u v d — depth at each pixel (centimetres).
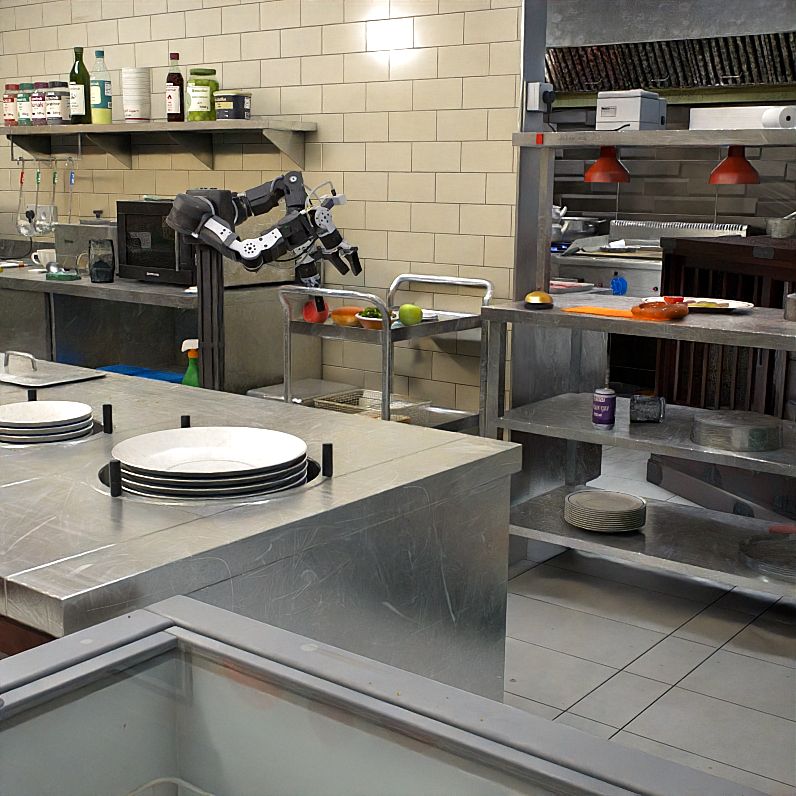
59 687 90.5
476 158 363.6
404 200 383.5
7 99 472.8
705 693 287.6
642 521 343.3
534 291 339.5
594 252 607.4
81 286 393.2
